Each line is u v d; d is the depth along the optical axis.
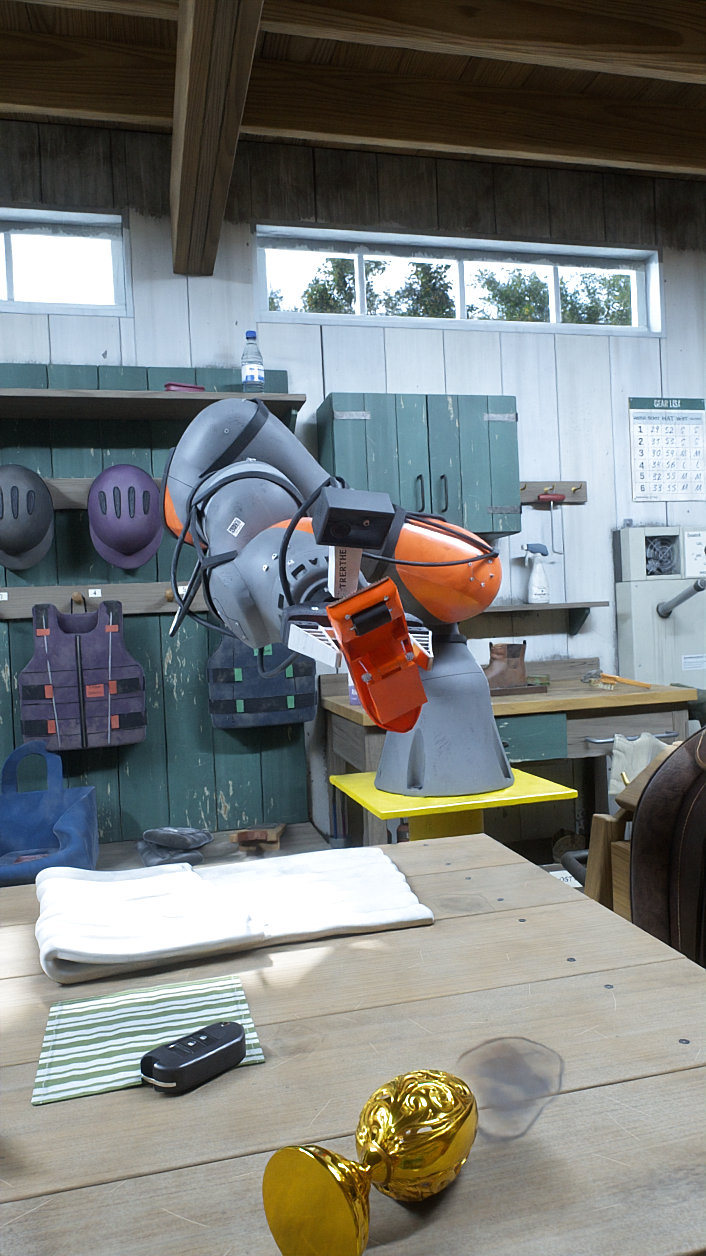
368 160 2.728
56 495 2.471
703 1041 0.591
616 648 2.951
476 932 0.812
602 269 3.018
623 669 2.917
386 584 0.675
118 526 2.339
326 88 2.288
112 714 2.415
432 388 2.785
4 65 2.094
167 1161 0.486
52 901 0.867
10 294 2.545
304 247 2.757
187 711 2.584
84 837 2.196
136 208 2.558
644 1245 0.406
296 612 0.761
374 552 1.343
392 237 2.776
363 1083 0.558
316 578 0.846
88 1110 0.541
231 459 1.221
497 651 2.494
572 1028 0.618
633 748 2.291
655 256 2.993
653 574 2.927
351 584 0.816
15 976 0.759
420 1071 0.472
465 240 2.824
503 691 2.448
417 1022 0.638
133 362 2.558
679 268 3.002
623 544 2.879
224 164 1.980
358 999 0.681
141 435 2.546
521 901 0.893
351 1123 0.514
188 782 2.586
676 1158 0.468
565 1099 0.529
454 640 1.480
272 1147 0.495
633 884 1.002
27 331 2.485
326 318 2.776
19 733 2.469
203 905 0.854
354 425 2.485
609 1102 0.524
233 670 2.493
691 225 3.012
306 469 1.281
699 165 2.563
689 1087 0.536
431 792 1.371
